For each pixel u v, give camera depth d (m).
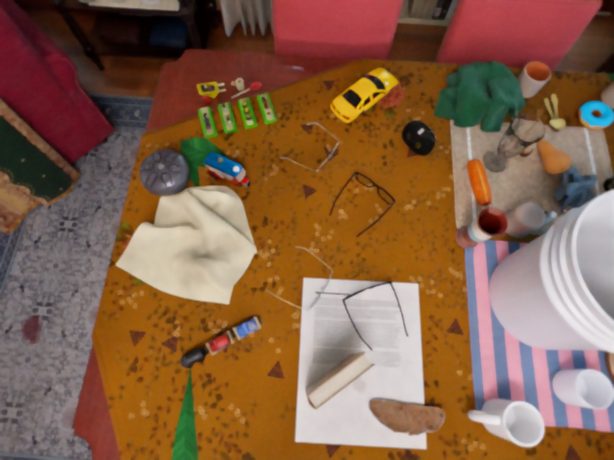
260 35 2.327
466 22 1.278
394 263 1.051
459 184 1.128
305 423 0.917
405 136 1.141
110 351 0.969
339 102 1.173
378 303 1.014
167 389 0.940
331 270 1.012
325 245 1.067
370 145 1.175
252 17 2.194
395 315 1.004
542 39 1.300
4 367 1.680
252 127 1.192
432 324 0.997
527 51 1.341
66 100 1.658
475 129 1.192
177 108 1.218
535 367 0.963
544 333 0.849
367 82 1.177
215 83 1.215
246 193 1.118
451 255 1.060
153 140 1.176
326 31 1.340
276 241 1.070
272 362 0.963
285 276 1.037
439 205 1.110
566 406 0.933
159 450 0.895
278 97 1.233
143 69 2.235
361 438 0.907
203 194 1.098
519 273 0.872
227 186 1.126
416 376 0.954
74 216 1.920
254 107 1.219
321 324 0.995
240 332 0.948
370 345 0.978
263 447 0.899
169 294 1.018
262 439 0.905
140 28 2.122
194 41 1.953
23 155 1.600
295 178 1.136
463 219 1.091
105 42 2.109
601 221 0.849
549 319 0.796
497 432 0.855
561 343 0.839
